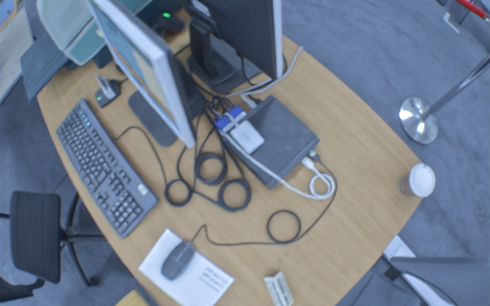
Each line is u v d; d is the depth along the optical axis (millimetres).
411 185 558
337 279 591
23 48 810
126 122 716
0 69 782
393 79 1558
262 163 616
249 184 662
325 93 726
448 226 1283
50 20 445
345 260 604
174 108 427
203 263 610
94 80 764
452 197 1332
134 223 621
